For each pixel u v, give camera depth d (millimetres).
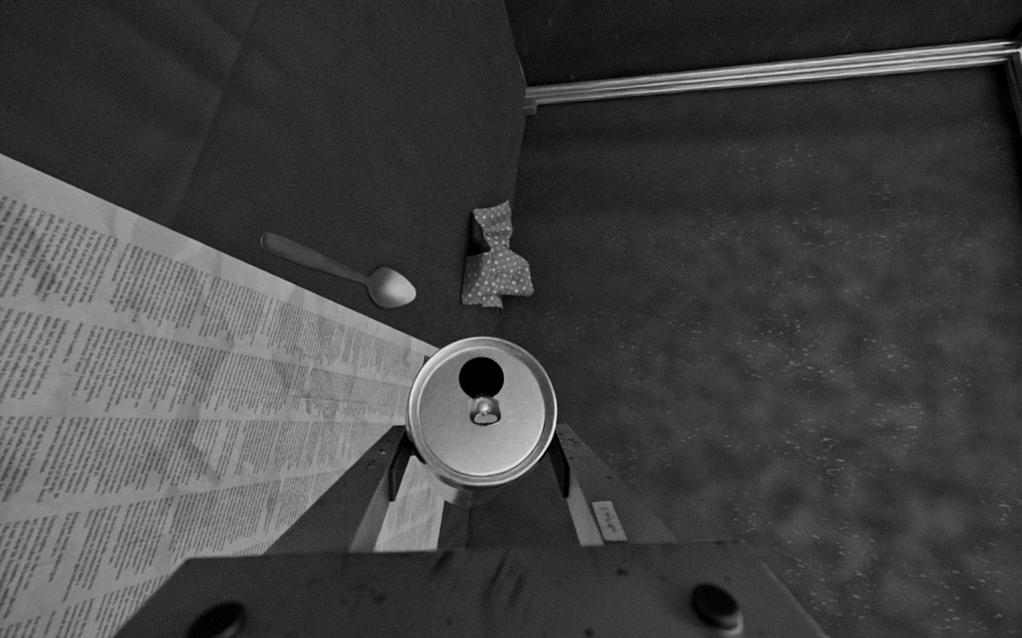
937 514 580
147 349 218
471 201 661
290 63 299
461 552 63
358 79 373
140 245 212
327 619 51
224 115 252
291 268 310
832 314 687
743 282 739
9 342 168
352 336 385
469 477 136
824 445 637
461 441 140
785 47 789
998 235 656
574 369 766
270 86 283
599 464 131
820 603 585
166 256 225
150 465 222
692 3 722
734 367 697
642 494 675
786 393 666
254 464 287
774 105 827
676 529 648
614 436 722
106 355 201
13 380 170
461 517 694
